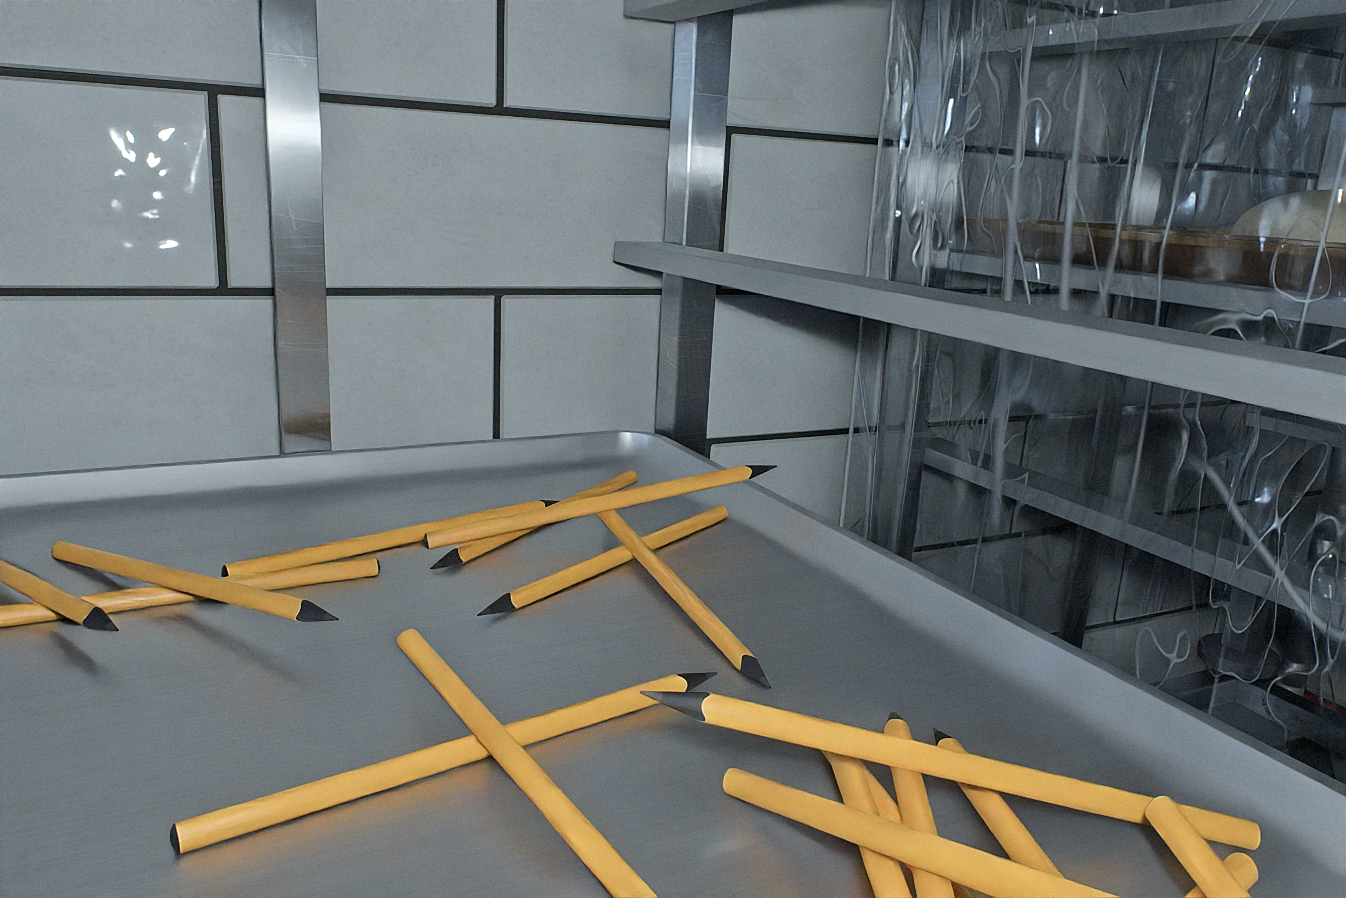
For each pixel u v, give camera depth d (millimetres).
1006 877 199
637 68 621
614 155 628
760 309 703
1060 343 326
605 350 658
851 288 416
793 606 429
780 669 373
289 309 527
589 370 657
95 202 513
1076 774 315
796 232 700
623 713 333
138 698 329
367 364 593
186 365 550
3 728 308
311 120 510
